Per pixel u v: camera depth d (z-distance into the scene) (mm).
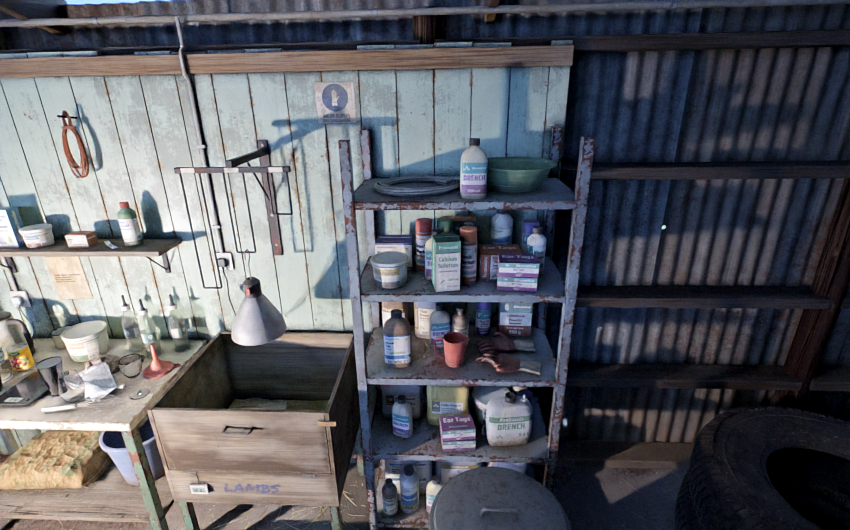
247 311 1738
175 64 1751
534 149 1823
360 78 1758
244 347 2187
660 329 2285
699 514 1802
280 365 2215
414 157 1859
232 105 1819
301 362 2203
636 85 1880
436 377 1736
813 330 2114
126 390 1855
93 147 1909
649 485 2324
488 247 1759
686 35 1671
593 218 2099
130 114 1851
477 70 1727
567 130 1966
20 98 1850
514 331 2003
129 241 1926
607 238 2129
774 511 1593
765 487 1697
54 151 1923
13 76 1797
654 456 2437
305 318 2162
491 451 1877
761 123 1927
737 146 1966
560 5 1649
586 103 1926
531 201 1456
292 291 2112
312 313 2158
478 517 1484
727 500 1652
